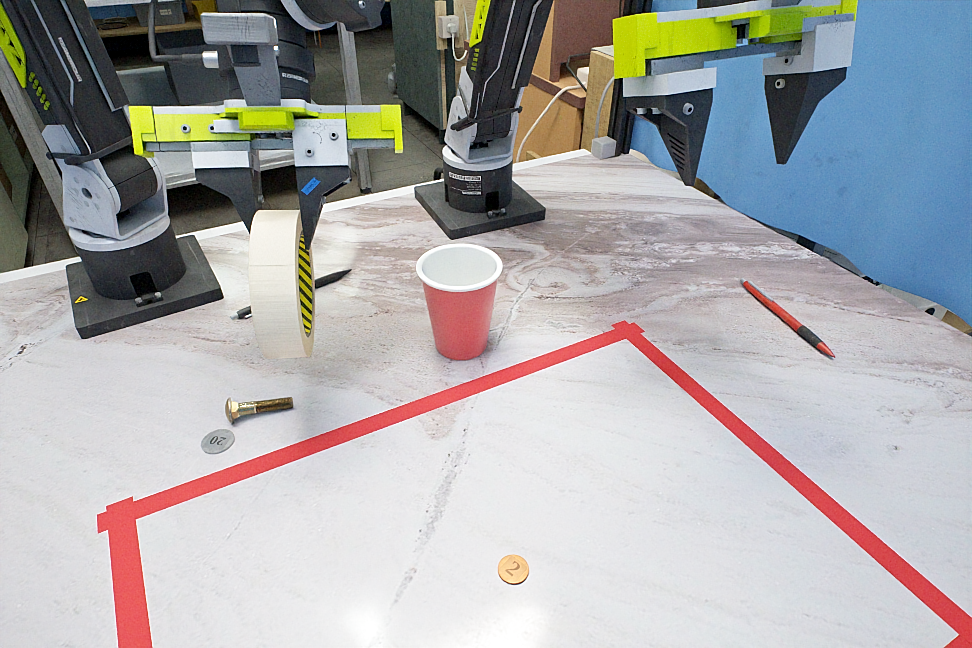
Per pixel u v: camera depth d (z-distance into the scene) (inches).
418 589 16.32
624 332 25.21
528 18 24.95
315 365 23.42
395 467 19.56
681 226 32.54
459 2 98.47
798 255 30.28
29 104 132.53
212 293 26.40
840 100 27.88
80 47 21.38
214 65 17.18
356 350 24.15
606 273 28.80
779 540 17.60
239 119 16.44
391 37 184.20
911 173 25.83
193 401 21.83
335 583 16.43
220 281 27.95
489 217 31.67
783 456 20.06
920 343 24.85
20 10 19.04
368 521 17.97
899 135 26.22
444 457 19.91
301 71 17.02
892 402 22.13
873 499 18.76
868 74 26.57
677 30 13.88
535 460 19.84
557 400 22.04
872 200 28.11
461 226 31.04
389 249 30.35
